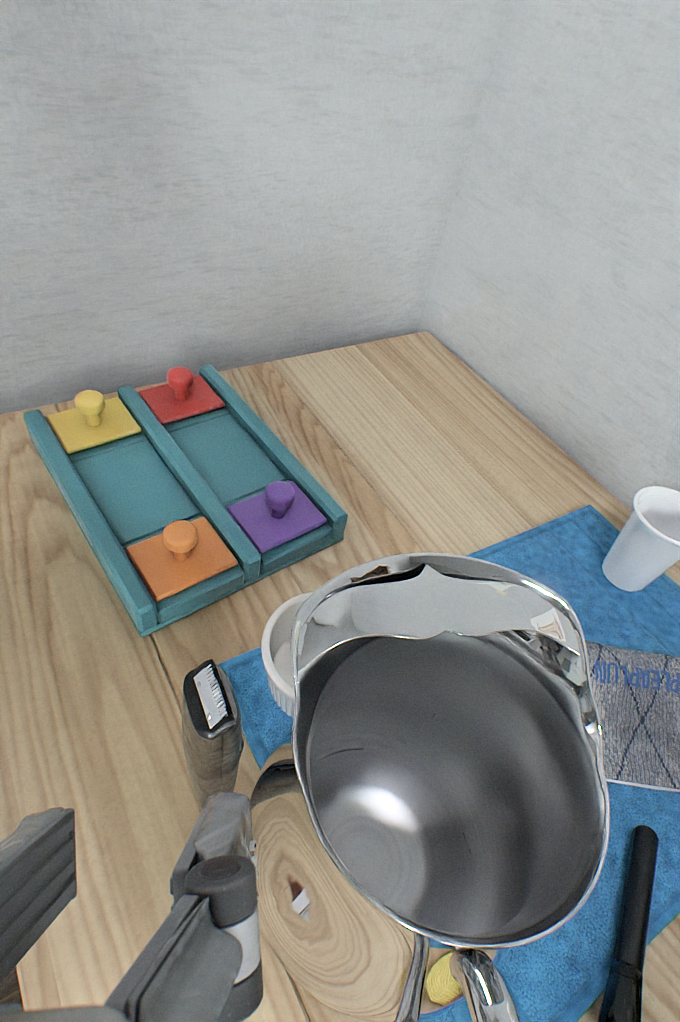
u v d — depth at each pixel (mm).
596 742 214
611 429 627
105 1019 64
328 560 517
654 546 483
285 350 757
